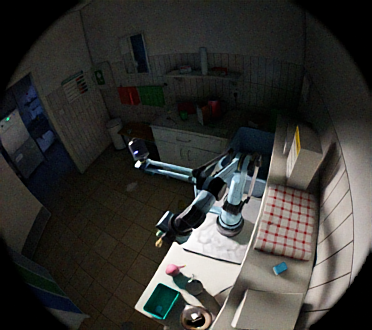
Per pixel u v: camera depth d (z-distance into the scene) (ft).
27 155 8.924
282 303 0.958
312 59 2.818
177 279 2.634
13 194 4.914
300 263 1.342
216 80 5.865
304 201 1.808
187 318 1.750
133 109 8.824
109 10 4.807
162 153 6.964
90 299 4.470
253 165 2.096
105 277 5.177
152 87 6.884
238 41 4.441
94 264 5.541
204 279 2.588
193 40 5.031
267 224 1.715
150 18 4.803
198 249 2.951
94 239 6.336
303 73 4.093
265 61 4.531
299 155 1.657
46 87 5.643
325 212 1.506
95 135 9.499
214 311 2.151
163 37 5.315
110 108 9.580
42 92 5.515
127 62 6.678
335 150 1.572
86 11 4.962
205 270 2.703
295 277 1.255
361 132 0.953
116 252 5.920
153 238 6.269
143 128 8.817
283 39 3.680
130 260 5.680
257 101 5.713
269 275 1.345
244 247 2.852
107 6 4.641
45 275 4.240
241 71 5.191
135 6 4.483
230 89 5.882
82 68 7.089
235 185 2.366
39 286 3.083
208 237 3.092
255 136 4.285
